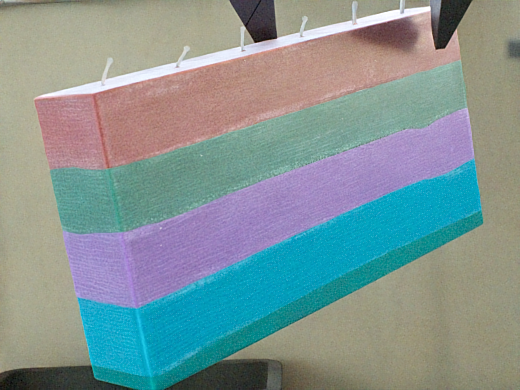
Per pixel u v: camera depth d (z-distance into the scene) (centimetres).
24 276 82.7
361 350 82.4
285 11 81.0
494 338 82.2
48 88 81.8
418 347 82.3
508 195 81.5
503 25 80.7
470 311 82.1
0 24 81.6
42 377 80.1
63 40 81.5
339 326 82.4
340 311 82.3
